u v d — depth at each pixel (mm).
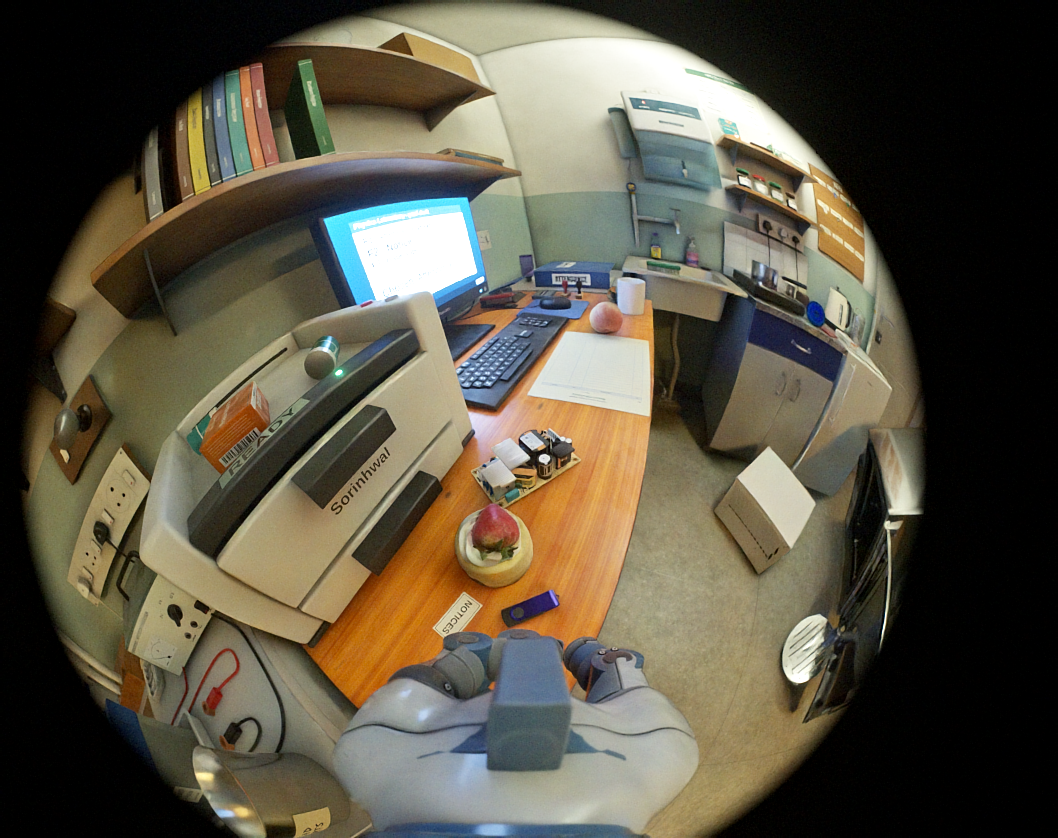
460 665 82
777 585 523
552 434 365
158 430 262
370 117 301
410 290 530
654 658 599
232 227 213
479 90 283
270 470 167
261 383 353
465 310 908
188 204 75
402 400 254
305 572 195
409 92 245
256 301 377
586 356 515
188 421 272
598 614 206
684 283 718
